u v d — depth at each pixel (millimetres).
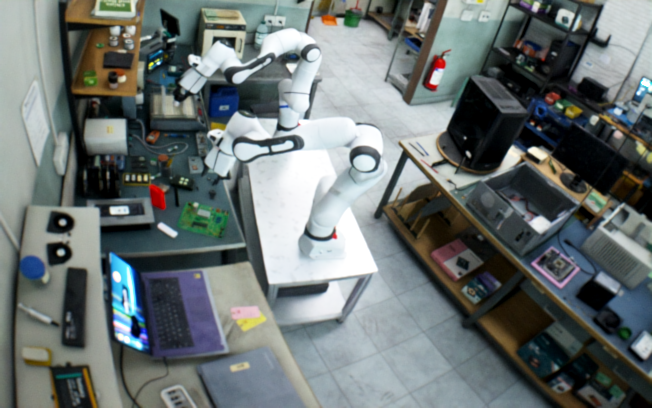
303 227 1427
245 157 1094
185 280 883
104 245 894
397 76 4413
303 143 1124
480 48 4386
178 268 1143
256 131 1212
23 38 738
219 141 1195
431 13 4189
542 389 998
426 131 3662
